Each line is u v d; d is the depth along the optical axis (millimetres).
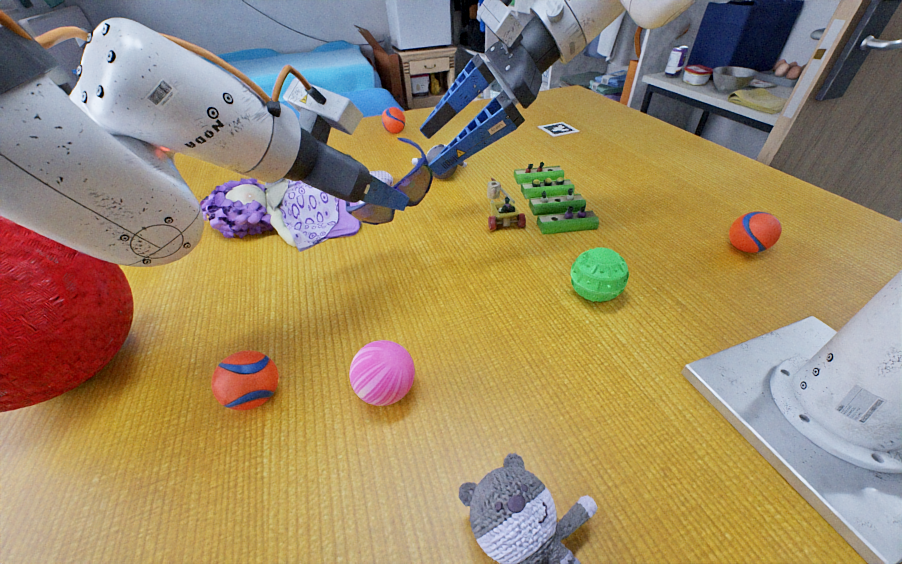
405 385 387
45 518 344
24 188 201
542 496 288
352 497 349
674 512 331
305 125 378
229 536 329
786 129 903
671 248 611
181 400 431
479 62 506
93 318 389
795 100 871
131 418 416
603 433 386
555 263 592
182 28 2990
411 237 659
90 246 243
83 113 207
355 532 328
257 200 666
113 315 413
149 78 242
